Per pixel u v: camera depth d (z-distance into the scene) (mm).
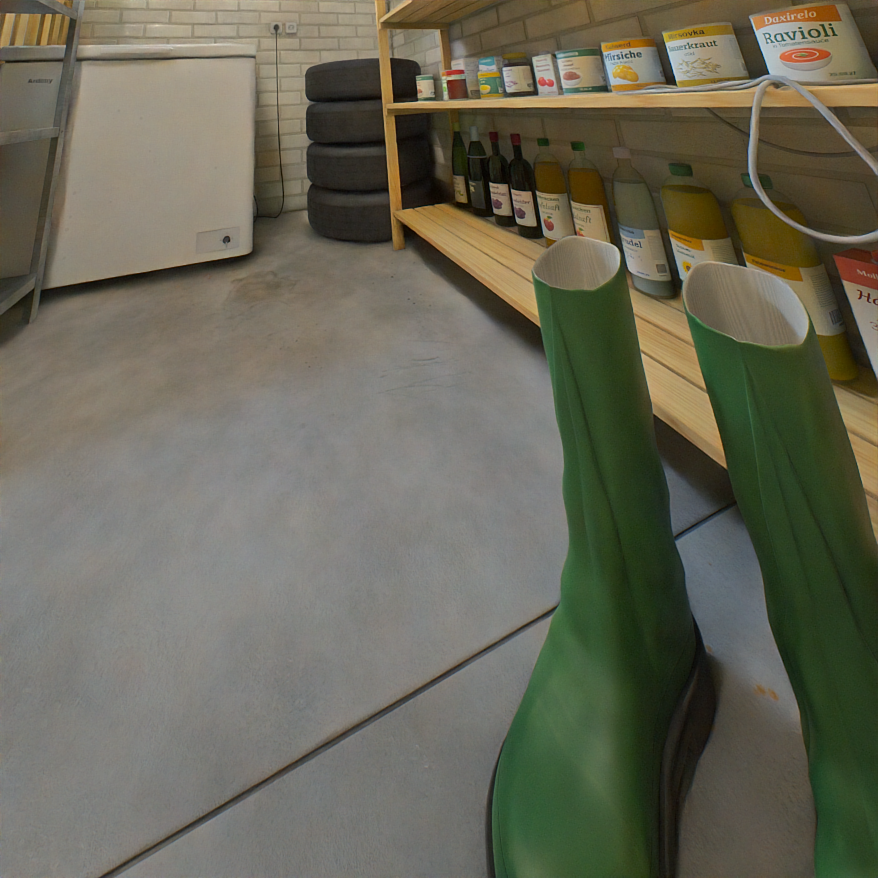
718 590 401
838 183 557
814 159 582
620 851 244
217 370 786
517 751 284
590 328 374
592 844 246
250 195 1360
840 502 262
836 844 224
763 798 283
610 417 355
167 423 659
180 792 300
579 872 237
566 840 247
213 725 332
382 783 299
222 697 348
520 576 422
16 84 1243
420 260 1261
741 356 296
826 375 293
